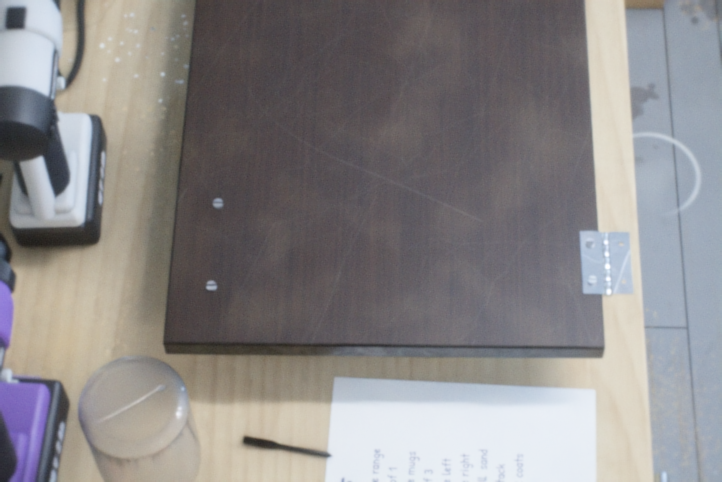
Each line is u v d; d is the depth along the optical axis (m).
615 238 1.316
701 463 2.236
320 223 1.331
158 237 1.408
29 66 1.244
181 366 1.345
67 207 1.341
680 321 2.347
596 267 1.303
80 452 1.308
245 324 1.285
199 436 1.313
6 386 1.267
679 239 2.416
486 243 1.318
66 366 1.347
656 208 2.444
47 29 1.267
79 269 1.393
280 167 1.359
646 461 1.294
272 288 1.301
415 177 1.351
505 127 1.375
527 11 1.436
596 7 1.524
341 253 1.316
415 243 1.319
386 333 1.279
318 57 1.416
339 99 1.393
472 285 1.299
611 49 1.499
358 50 1.419
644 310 2.357
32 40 1.257
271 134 1.376
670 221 2.432
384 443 1.305
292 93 1.397
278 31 1.431
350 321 1.285
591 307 1.286
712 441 2.252
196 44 1.426
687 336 2.334
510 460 1.295
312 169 1.357
